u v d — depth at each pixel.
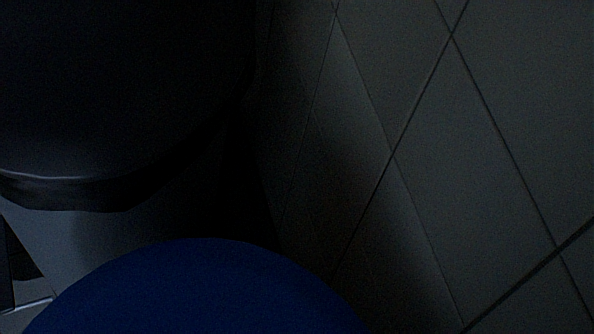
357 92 0.621
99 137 0.544
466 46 0.427
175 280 0.495
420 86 0.499
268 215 1.075
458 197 0.475
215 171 0.791
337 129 0.694
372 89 0.586
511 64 0.385
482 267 0.462
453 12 0.436
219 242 0.528
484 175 0.436
